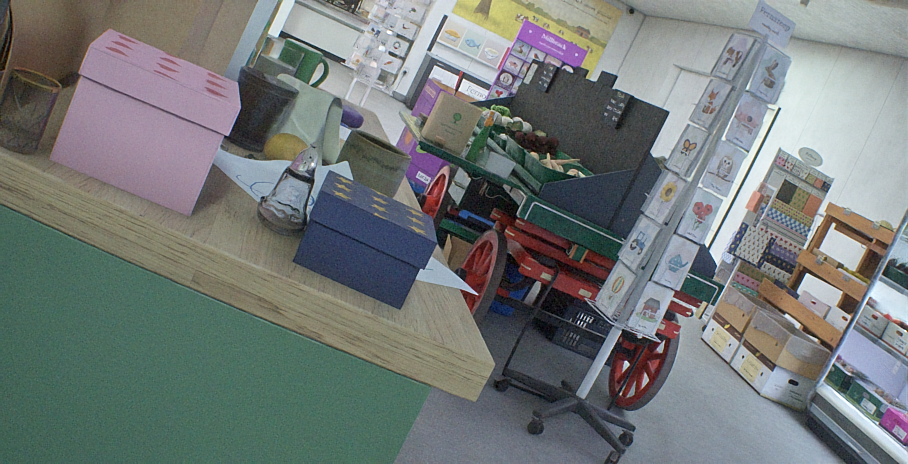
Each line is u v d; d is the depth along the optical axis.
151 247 0.723
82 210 0.706
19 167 0.688
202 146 0.759
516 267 5.100
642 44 14.532
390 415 0.791
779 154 7.446
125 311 0.732
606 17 14.784
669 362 4.024
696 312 7.593
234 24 0.931
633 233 3.611
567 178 3.795
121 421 0.755
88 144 0.733
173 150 0.754
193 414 0.764
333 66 15.121
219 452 0.776
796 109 9.506
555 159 4.156
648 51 14.173
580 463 3.358
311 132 1.183
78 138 0.730
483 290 3.825
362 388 0.781
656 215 3.435
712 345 6.831
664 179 3.574
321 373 0.772
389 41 8.301
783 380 6.033
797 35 9.878
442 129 3.870
